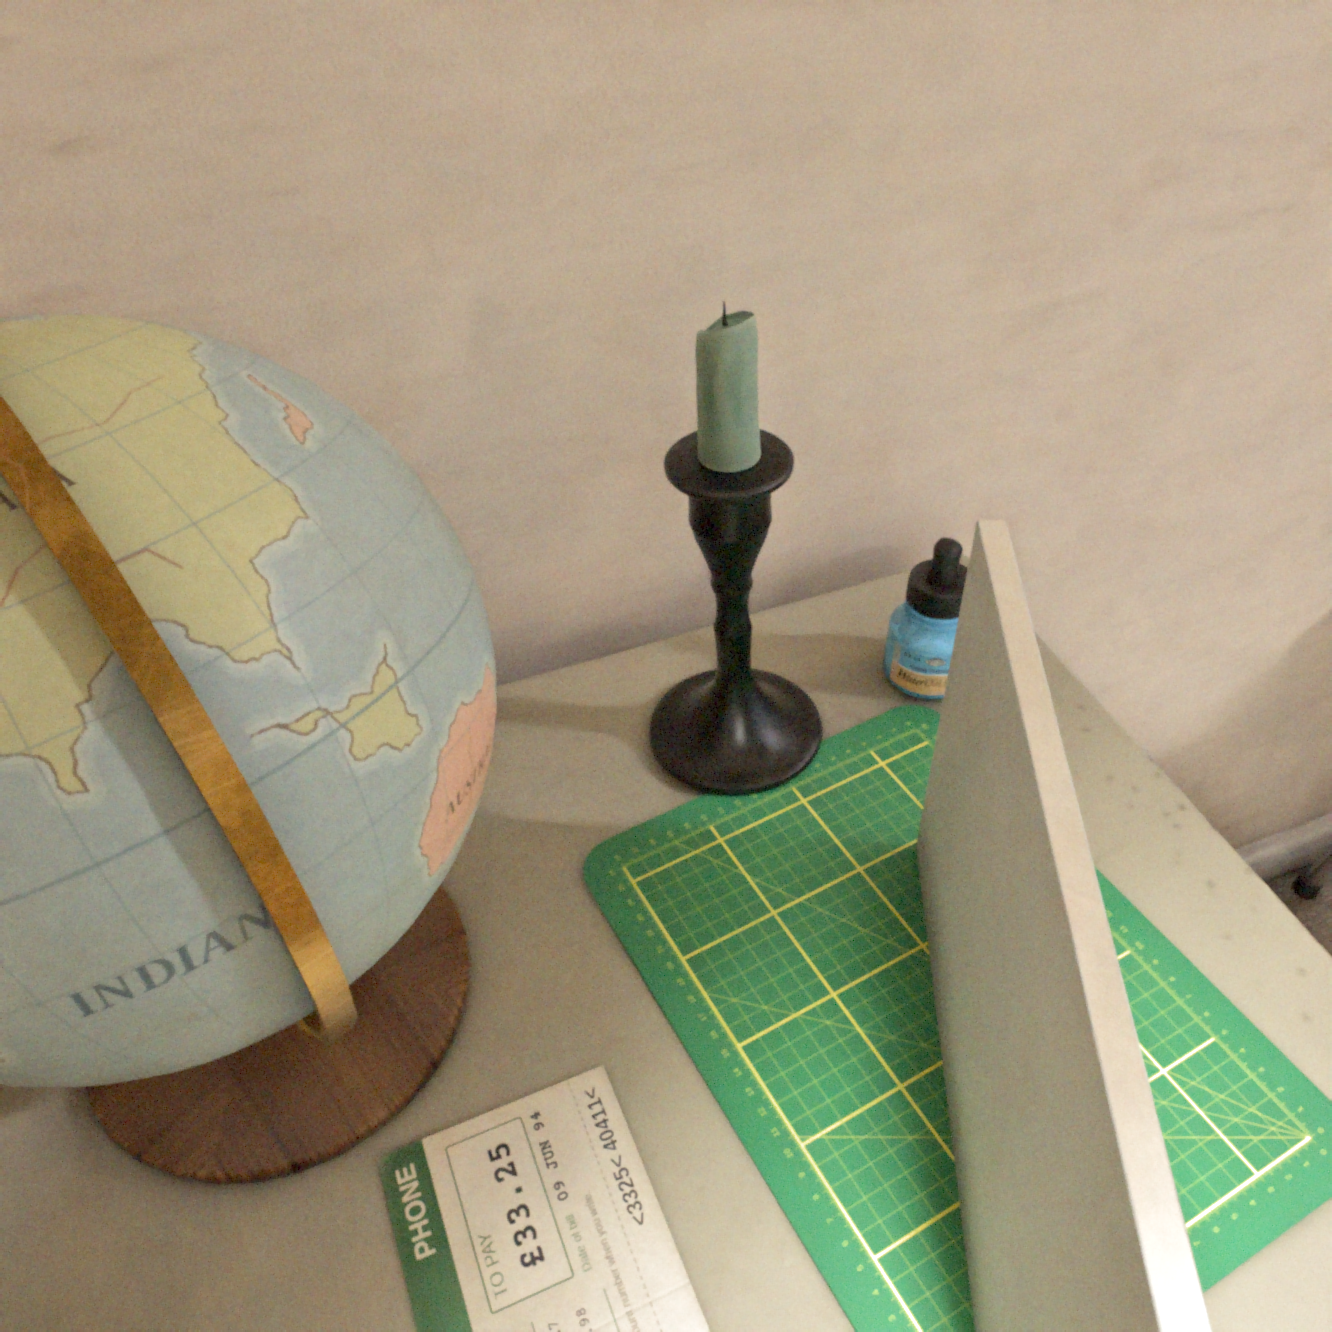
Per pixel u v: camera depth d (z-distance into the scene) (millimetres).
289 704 301
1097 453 793
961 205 621
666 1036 510
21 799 272
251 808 284
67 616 275
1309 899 1373
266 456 318
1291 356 801
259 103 467
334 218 507
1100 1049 280
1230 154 666
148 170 469
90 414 299
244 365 347
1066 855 322
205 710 288
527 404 604
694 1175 466
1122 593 913
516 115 507
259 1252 449
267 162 483
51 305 488
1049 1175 321
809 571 765
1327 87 659
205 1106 474
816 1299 432
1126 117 623
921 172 599
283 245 507
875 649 683
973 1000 429
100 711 276
